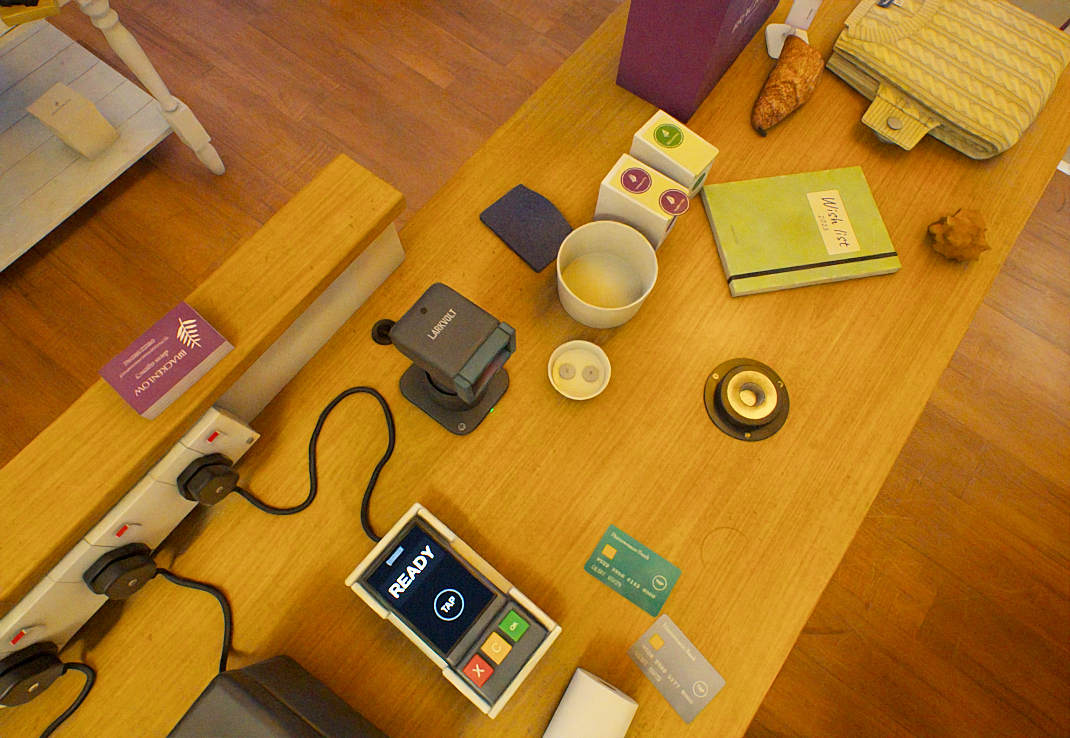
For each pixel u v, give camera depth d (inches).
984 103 30.01
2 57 65.50
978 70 30.60
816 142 31.22
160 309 64.95
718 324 27.62
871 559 59.96
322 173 22.49
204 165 71.02
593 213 29.20
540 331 27.10
